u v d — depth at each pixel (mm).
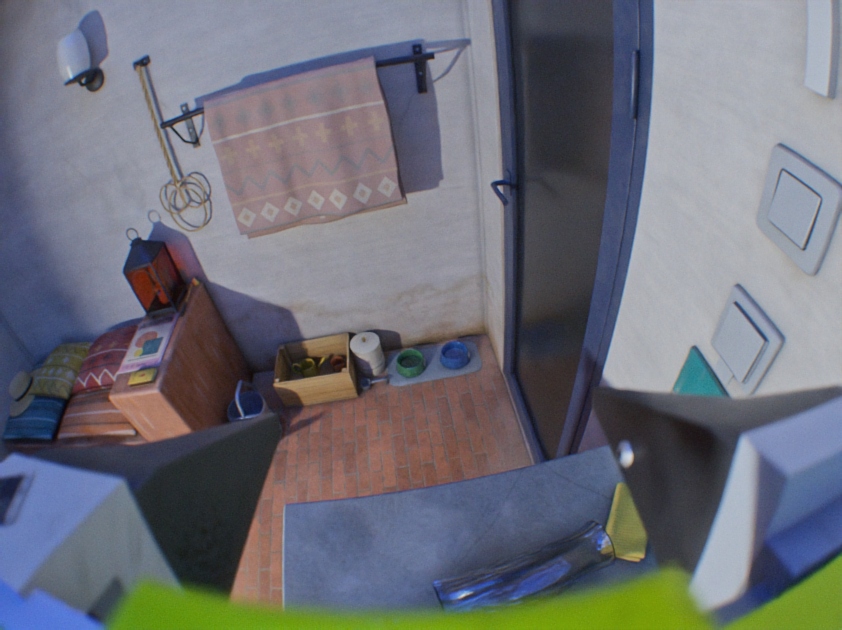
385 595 436
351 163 1196
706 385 394
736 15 212
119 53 910
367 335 1833
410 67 1175
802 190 211
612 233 610
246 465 85
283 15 990
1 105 807
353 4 1008
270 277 1622
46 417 1313
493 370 1822
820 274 217
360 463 1546
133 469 52
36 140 982
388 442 1608
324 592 442
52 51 786
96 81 930
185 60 1007
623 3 379
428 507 526
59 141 1028
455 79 1219
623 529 445
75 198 1198
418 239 1611
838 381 203
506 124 1034
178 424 1241
